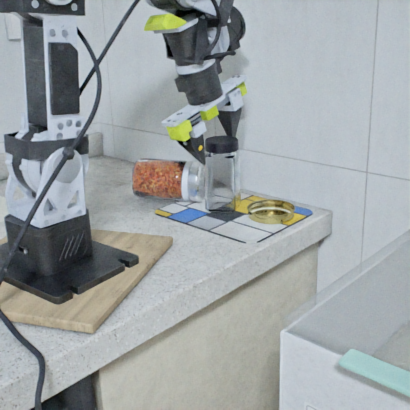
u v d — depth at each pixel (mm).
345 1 784
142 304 619
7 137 639
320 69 838
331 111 843
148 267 692
